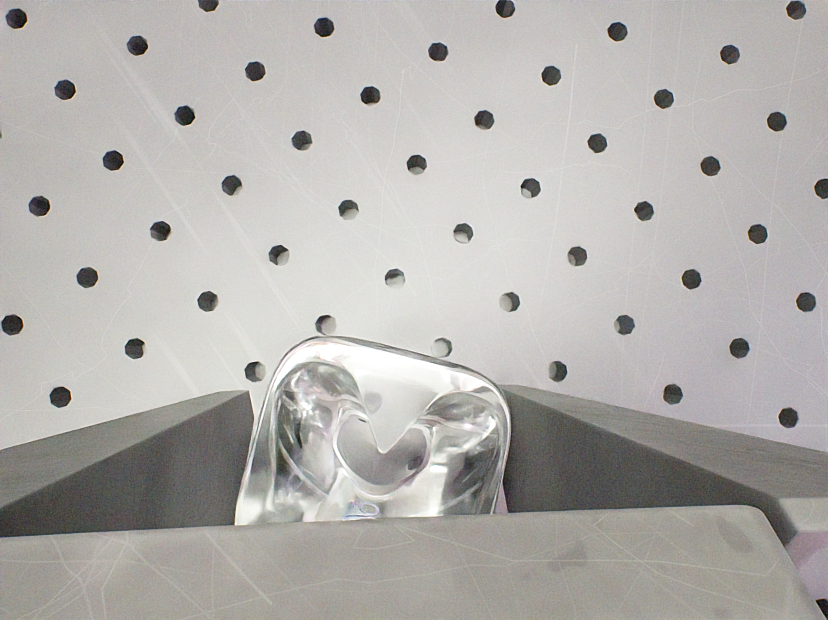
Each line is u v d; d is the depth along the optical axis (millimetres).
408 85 181
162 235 185
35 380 173
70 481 53
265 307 176
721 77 184
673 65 184
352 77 180
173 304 175
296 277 177
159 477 75
